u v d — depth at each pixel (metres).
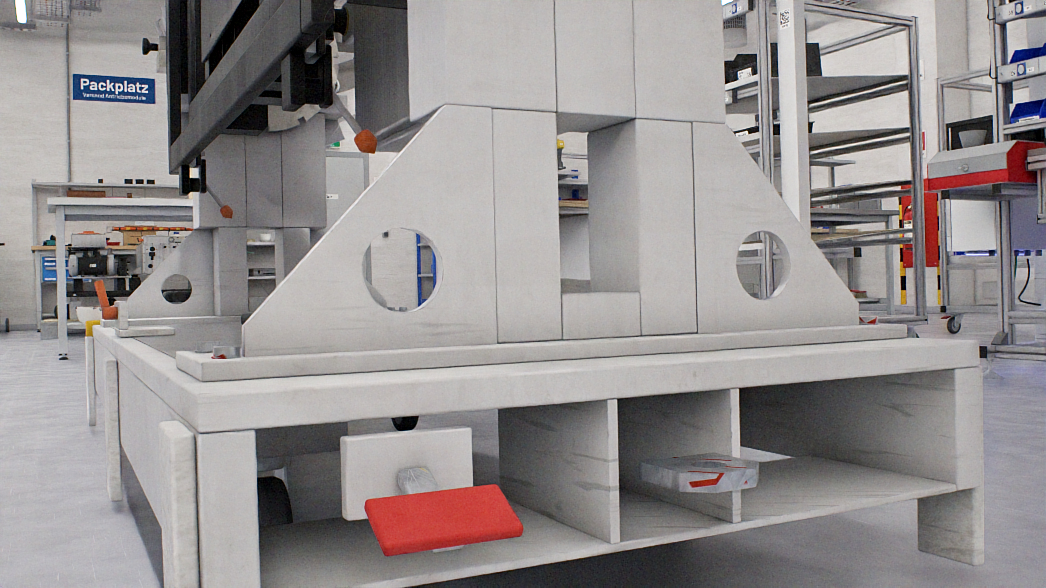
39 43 10.518
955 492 1.040
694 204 0.989
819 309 1.064
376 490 0.694
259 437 1.025
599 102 0.938
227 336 1.513
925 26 8.997
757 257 3.924
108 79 10.839
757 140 4.048
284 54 1.126
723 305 1.004
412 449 0.707
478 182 0.880
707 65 0.997
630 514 0.904
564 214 6.857
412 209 0.851
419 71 0.926
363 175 12.191
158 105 11.087
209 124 1.630
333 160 12.018
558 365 0.824
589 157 1.041
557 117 0.946
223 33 1.693
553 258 0.914
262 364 0.757
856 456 1.118
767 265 3.862
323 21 0.998
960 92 9.036
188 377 0.785
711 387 0.848
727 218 1.007
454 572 0.737
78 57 10.700
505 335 0.891
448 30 0.868
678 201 0.979
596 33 0.937
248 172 2.363
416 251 12.506
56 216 5.210
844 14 4.055
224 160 2.337
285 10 1.099
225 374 0.744
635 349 0.913
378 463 0.695
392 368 0.805
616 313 0.945
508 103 0.894
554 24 0.919
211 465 0.657
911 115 4.263
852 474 1.060
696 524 0.859
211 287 2.406
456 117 0.870
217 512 0.659
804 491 0.981
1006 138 3.137
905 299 9.304
